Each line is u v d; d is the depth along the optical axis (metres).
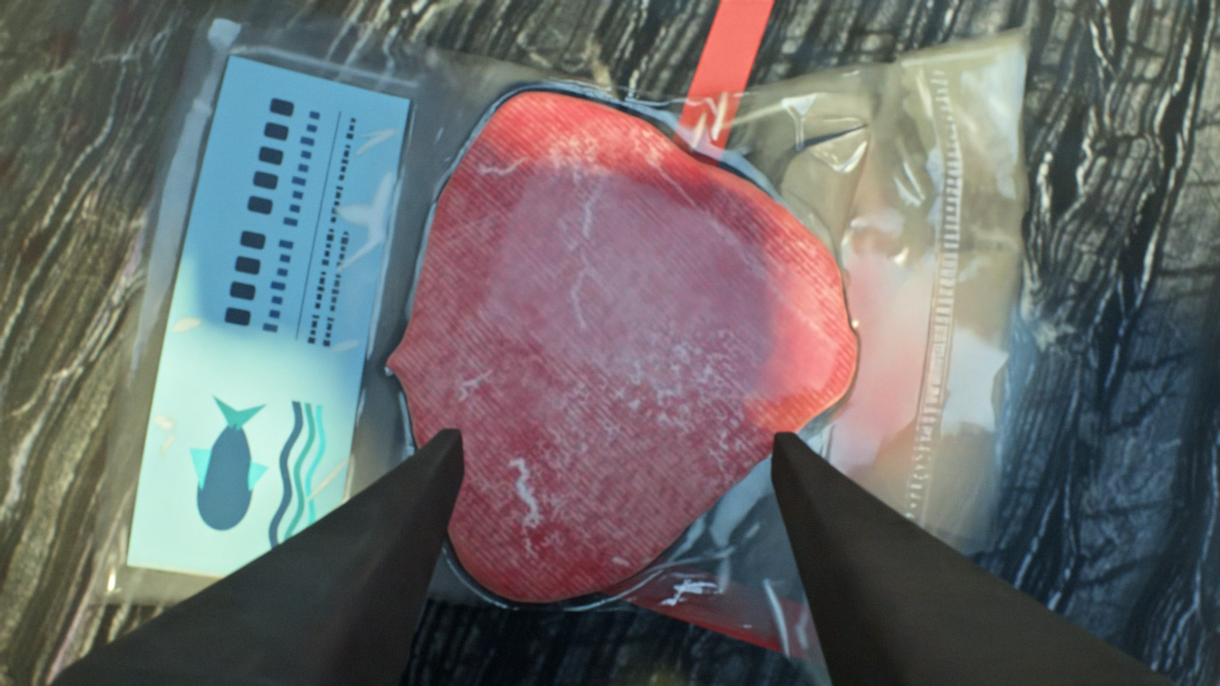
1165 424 0.186
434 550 0.110
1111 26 0.195
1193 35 0.195
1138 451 0.185
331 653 0.071
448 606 0.183
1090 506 0.184
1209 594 0.182
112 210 0.191
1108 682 0.061
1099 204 0.191
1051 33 0.195
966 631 0.070
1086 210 0.191
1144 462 0.185
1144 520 0.184
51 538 0.184
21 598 0.182
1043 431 0.186
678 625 0.182
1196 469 0.185
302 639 0.070
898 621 0.073
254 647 0.068
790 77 0.194
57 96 0.194
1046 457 0.185
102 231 0.191
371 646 0.081
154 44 0.195
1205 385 0.187
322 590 0.079
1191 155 0.192
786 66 0.194
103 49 0.195
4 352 0.188
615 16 0.195
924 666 0.066
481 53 0.195
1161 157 0.192
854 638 0.082
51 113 0.194
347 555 0.086
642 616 0.182
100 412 0.187
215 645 0.068
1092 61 0.195
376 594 0.083
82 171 0.192
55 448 0.186
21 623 0.182
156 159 0.192
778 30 0.195
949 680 0.064
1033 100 0.193
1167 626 0.181
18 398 0.187
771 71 0.194
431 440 0.125
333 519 0.095
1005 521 0.184
